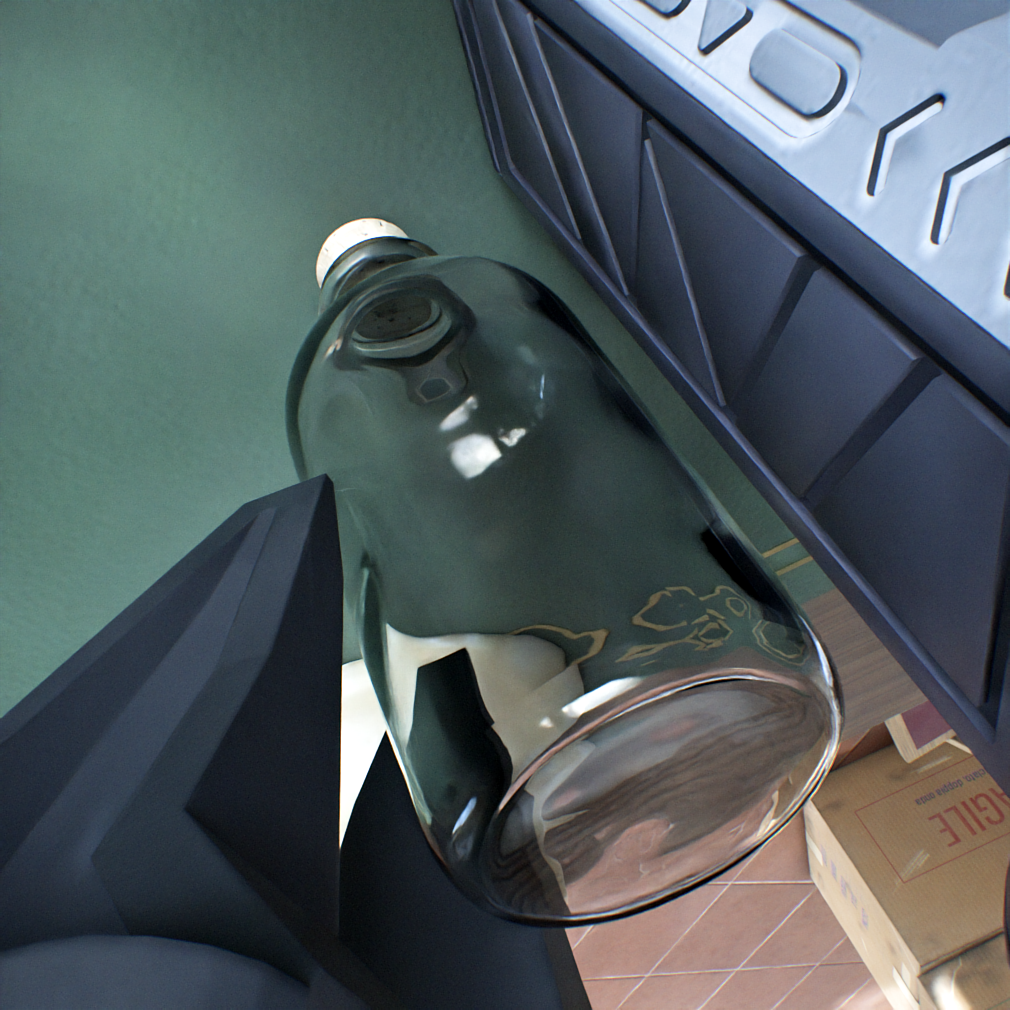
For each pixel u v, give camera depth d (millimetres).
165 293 162
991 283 63
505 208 172
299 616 92
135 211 153
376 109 156
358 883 127
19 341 160
